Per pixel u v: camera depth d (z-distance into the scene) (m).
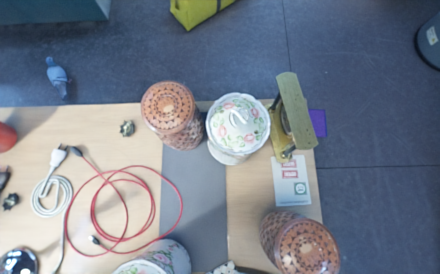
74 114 0.590
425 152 1.330
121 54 1.565
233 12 1.631
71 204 0.530
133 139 0.568
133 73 1.523
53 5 1.488
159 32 1.603
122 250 0.501
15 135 0.571
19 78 1.538
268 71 1.498
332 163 1.329
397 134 1.363
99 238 0.509
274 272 0.481
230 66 1.516
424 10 1.591
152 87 0.383
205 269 0.483
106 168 0.550
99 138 0.571
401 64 1.485
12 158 0.563
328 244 0.317
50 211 0.524
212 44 1.565
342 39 1.547
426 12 1.586
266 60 1.520
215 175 0.534
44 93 1.503
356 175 1.307
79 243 0.507
